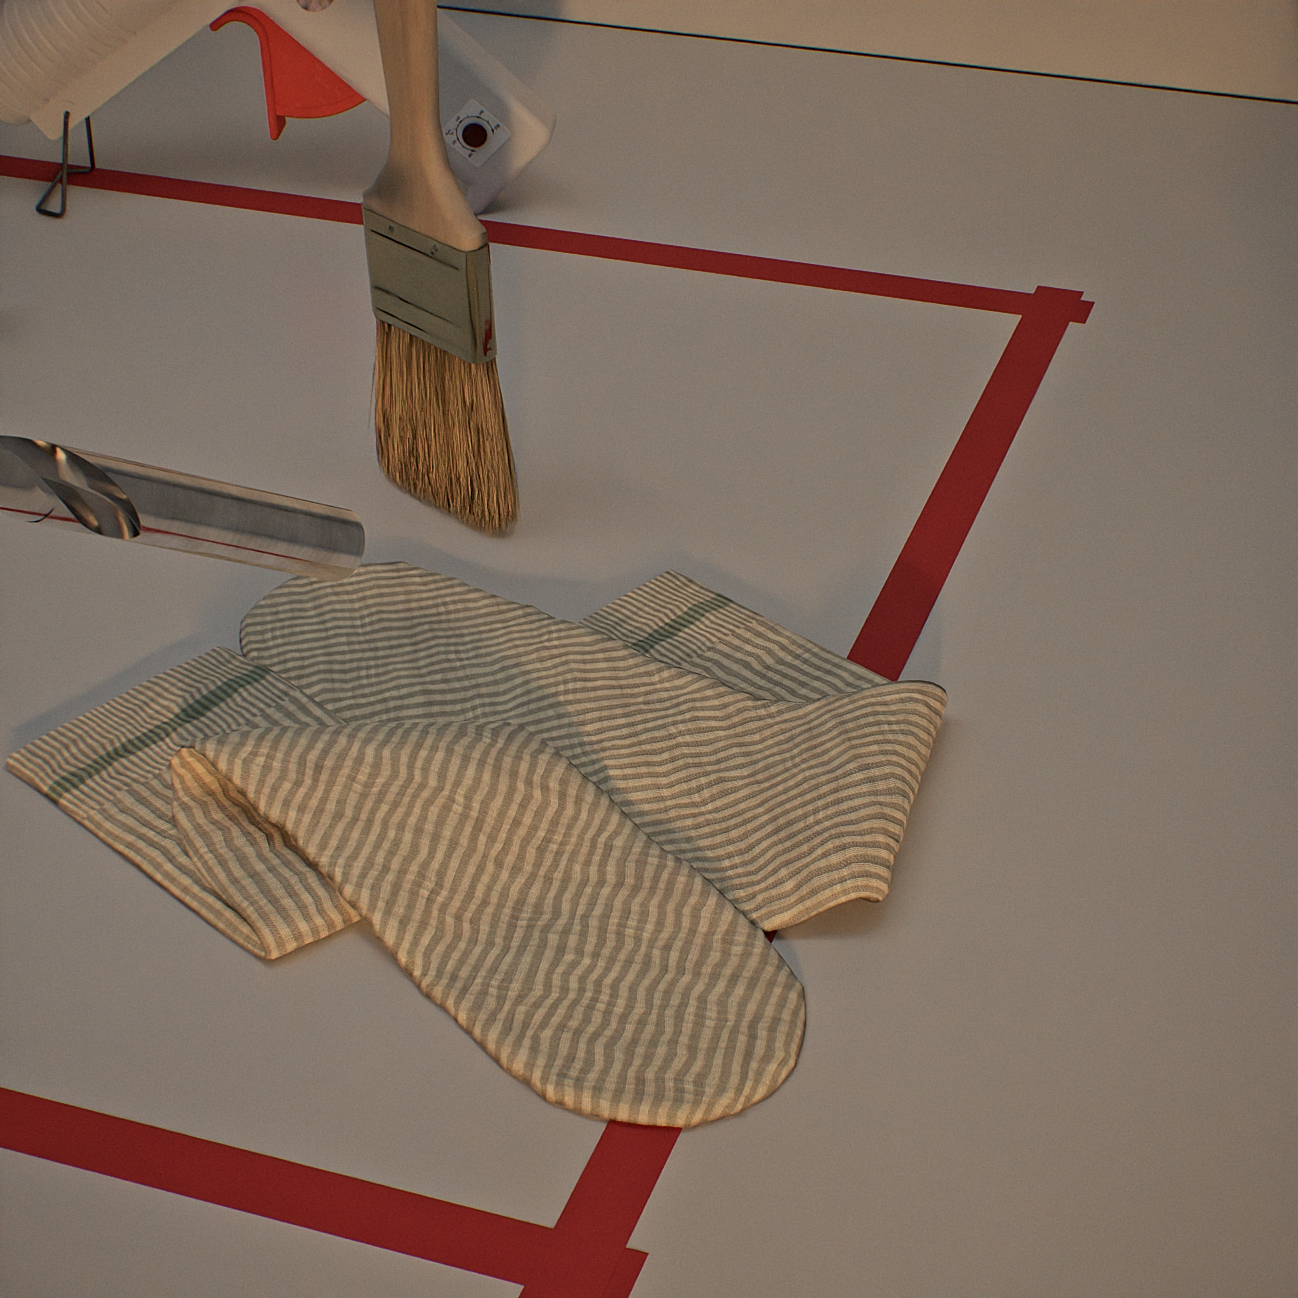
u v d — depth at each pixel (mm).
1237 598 767
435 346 782
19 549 806
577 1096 601
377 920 646
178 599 781
